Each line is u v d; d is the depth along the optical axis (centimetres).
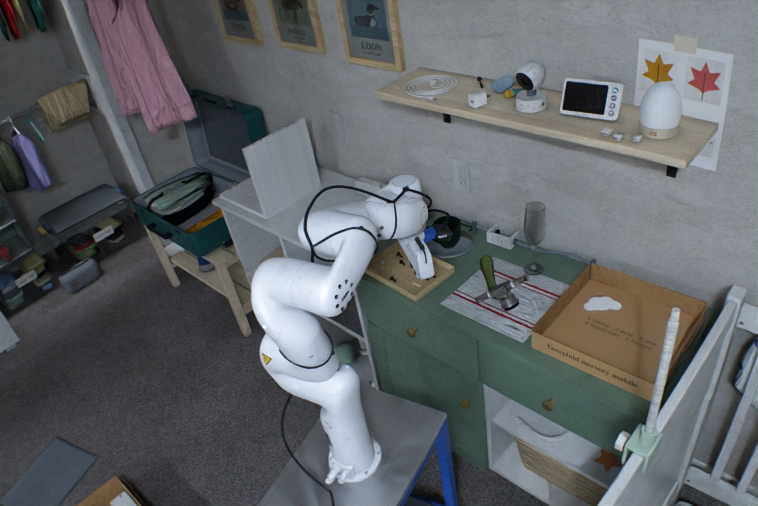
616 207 157.4
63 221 331.9
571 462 164.7
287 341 103.3
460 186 193.3
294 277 99.3
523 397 156.5
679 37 122.4
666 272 157.3
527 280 154.8
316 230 104.5
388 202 119.4
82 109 320.4
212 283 286.5
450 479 159.6
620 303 156.7
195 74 276.2
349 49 192.8
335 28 194.5
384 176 219.1
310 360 107.9
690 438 155.0
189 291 311.6
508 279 171.1
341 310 99.5
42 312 315.0
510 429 176.3
